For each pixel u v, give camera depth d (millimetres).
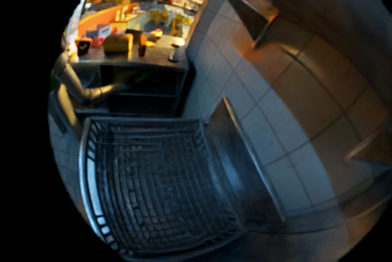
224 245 179
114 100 702
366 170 98
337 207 119
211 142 545
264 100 369
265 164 350
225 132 480
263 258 81
